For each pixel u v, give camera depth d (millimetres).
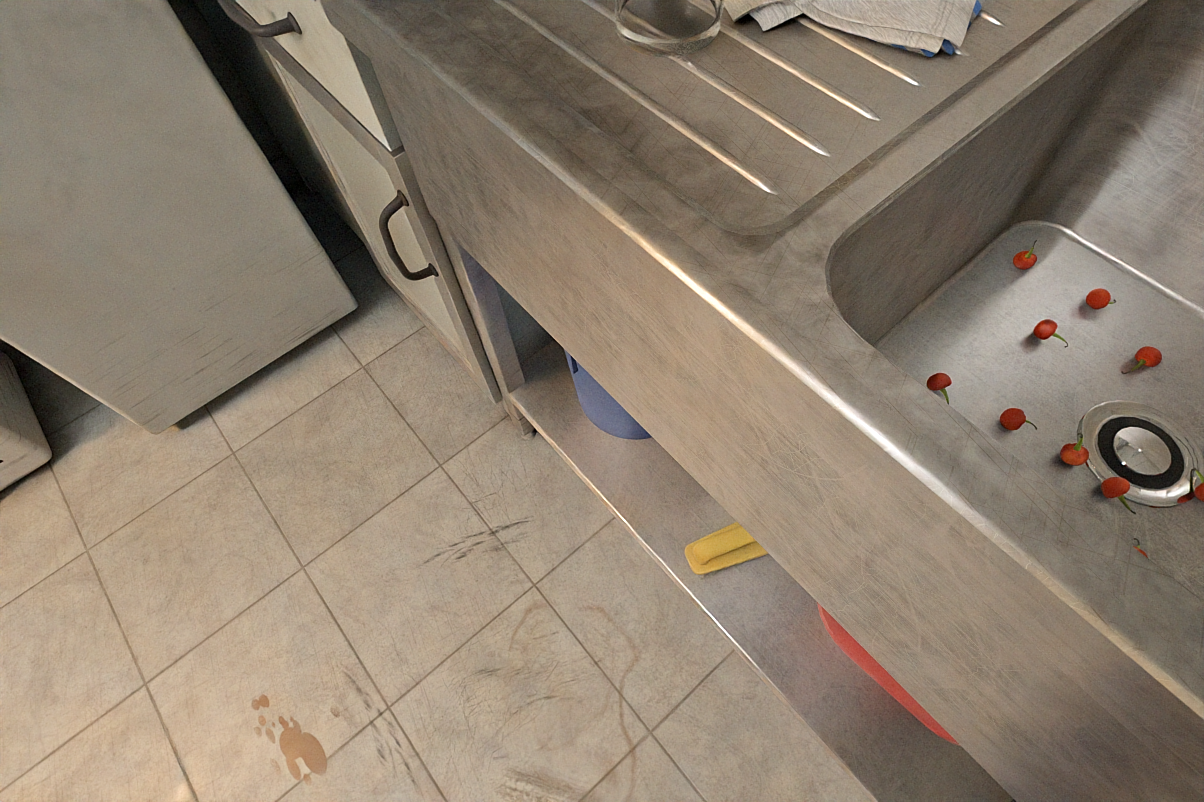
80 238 897
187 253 1016
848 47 408
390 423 1256
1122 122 503
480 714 1000
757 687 999
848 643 745
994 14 414
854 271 375
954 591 307
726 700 992
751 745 961
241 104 1381
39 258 880
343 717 1007
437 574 1109
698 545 842
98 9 744
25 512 1203
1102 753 291
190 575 1129
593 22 435
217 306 1116
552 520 1145
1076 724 293
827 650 835
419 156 569
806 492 368
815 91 390
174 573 1132
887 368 288
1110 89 481
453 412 1261
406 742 986
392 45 438
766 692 995
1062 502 255
